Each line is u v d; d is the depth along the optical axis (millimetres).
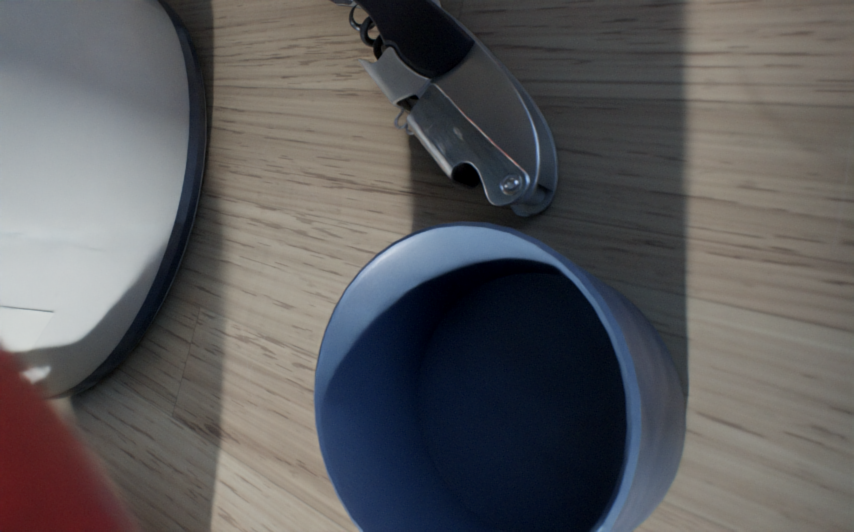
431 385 186
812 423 131
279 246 240
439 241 156
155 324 282
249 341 242
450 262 167
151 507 262
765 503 134
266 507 222
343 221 222
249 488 229
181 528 249
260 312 241
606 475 152
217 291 259
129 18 271
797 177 140
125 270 259
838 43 139
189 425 256
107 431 292
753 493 136
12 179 223
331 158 231
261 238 247
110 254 252
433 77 192
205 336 259
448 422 180
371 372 178
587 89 174
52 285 244
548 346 166
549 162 171
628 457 117
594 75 173
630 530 141
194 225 276
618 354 122
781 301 138
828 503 128
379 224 212
